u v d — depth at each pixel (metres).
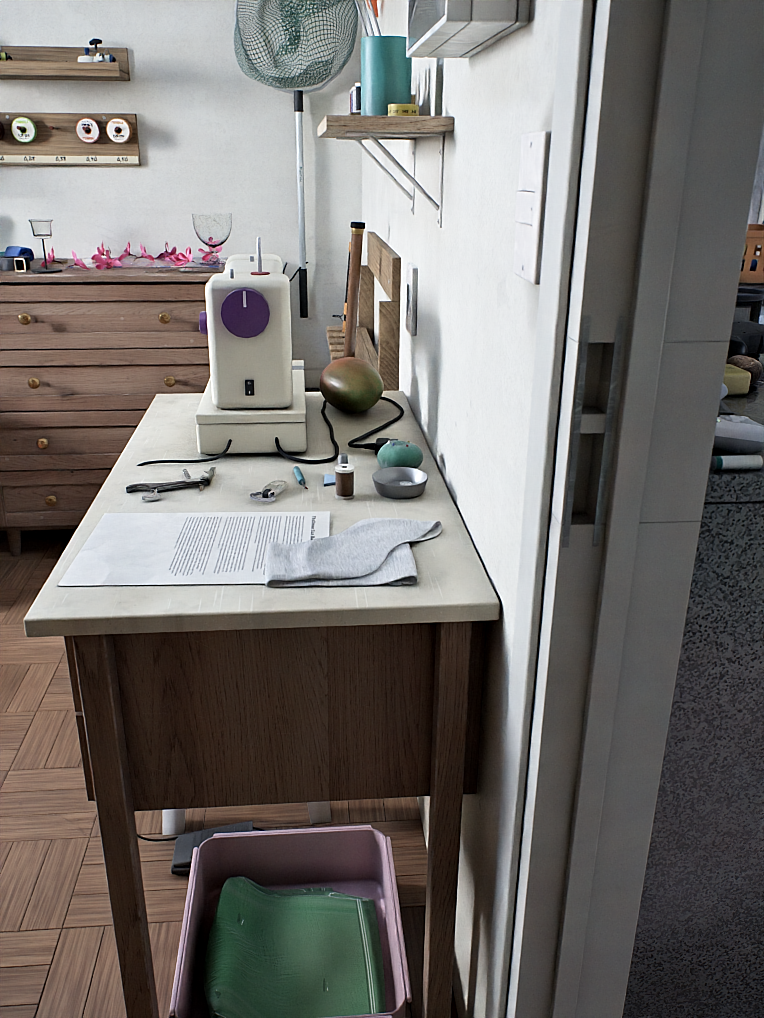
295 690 1.015
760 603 0.922
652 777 0.825
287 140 2.757
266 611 0.911
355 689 1.021
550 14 0.706
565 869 0.860
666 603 0.754
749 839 1.046
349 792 1.077
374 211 2.386
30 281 2.426
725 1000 1.149
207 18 2.613
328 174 2.805
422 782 1.080
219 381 1.338
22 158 2.701
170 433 1.490
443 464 1.309
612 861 0.861
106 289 2.463
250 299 1.274
